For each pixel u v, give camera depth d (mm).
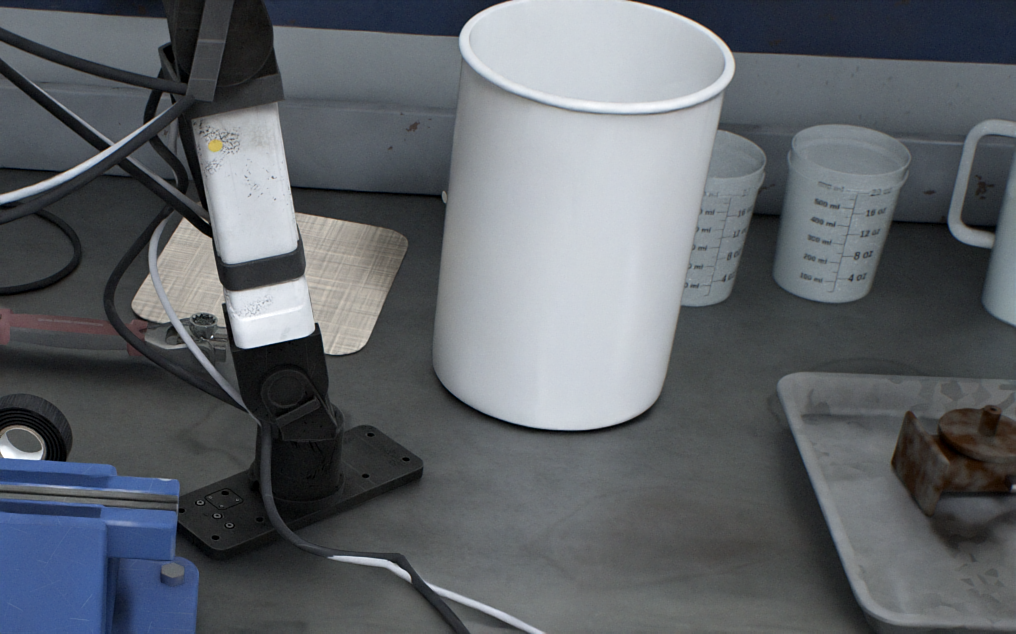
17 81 1510
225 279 1599
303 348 1625
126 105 2102
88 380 1852
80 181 1463
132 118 2109
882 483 1786
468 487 1756
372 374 1882
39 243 2031
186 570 1627
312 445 1673
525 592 1652
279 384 1632
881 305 2020
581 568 1680
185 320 1880
